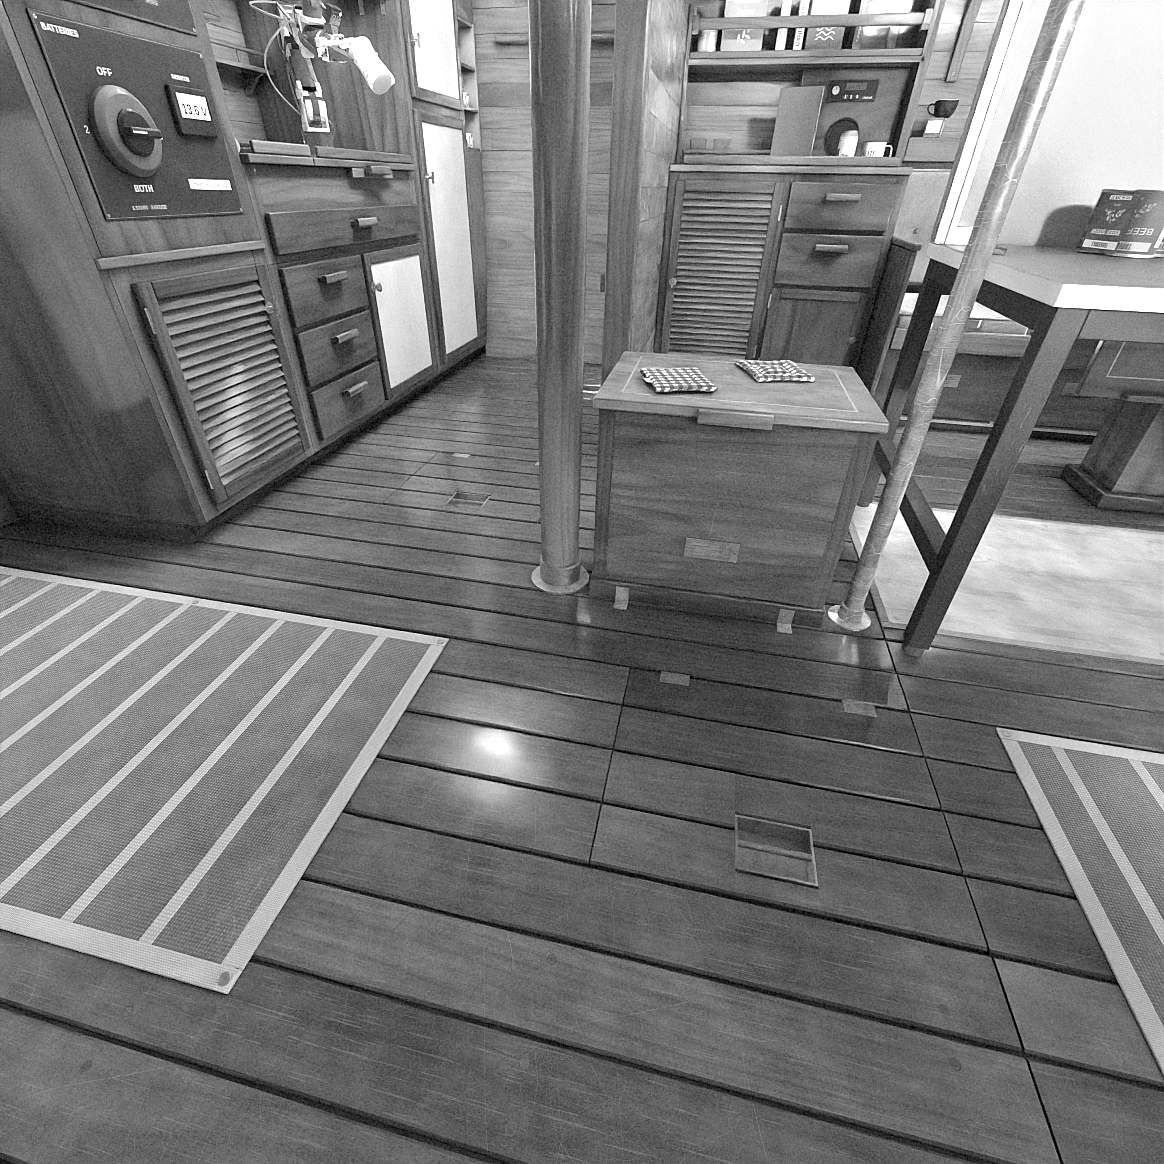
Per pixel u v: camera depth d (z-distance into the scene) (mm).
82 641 1218
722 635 1277
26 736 1010
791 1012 695
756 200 2305
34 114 1036
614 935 763
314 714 1063
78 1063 644
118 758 976
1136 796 949
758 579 1273
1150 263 1095
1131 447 1747
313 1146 592
